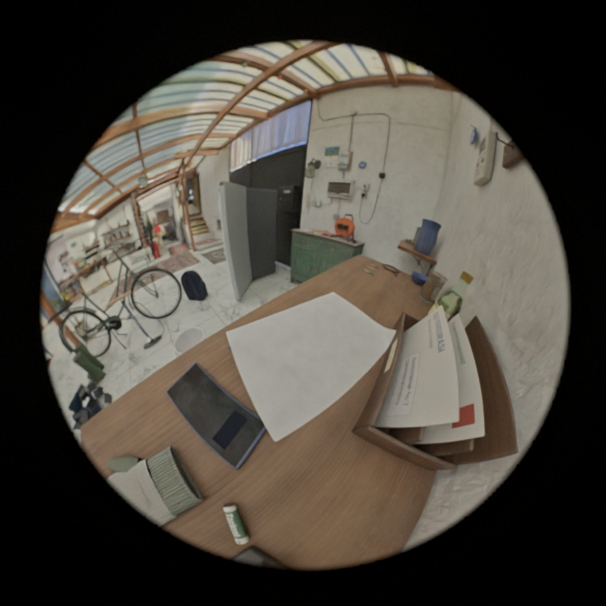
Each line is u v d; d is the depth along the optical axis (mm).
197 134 988
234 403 144
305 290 388
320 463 102
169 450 67
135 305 878
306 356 226
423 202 870
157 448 65
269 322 279
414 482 62
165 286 1783
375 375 202
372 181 1066
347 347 246
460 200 328
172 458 60
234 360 203
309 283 422
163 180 1937
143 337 964
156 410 104
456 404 64
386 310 351
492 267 142
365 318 313
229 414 131
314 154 1209
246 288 1799
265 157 1601
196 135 990
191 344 967
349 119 715
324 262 1591
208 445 94
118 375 549
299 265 1861
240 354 202
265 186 1954
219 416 126
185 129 720
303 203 1714
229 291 1811
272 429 128
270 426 130
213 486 59
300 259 1800
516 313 68
